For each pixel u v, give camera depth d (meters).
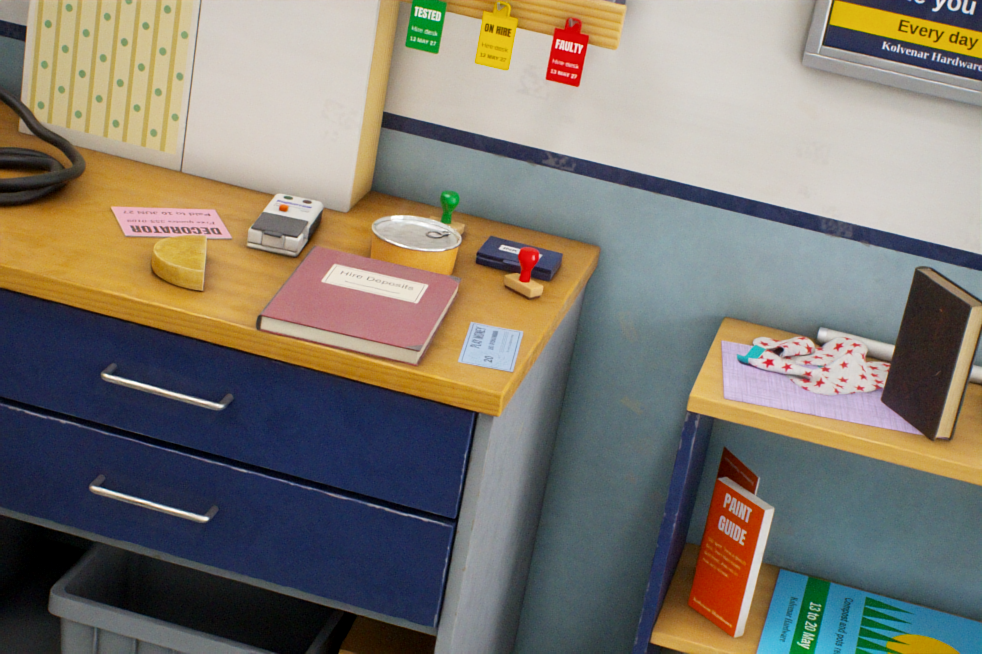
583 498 3.326
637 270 3.173
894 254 3.069
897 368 2.920
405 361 2.662
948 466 2.819
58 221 2.902
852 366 3.009
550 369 3.047
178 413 2.763
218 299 2.749
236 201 3.087
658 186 3.120
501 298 2.915
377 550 2.762
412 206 3.192
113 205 2.991
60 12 3.119
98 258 2.807
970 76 2.943
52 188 2.966
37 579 3.528
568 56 2.882
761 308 3.146
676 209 3.125
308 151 3.099
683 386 3.220
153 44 3.100
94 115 3.163
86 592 3.201
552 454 3.306
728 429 3.226
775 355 3.015
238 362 2.716
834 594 3.220
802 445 3.206
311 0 3.018
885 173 3.031
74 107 3.166
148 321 2.716
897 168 3.024
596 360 3.240
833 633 3.110
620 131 3.105
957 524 3.189
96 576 3.230
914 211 3.040
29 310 2.764
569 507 3.337
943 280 2.865
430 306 2.788
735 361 3.001
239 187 3.143
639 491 3.298
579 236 3.177
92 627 3.102
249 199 3.104
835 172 3.048
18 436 2.835
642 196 3.131
